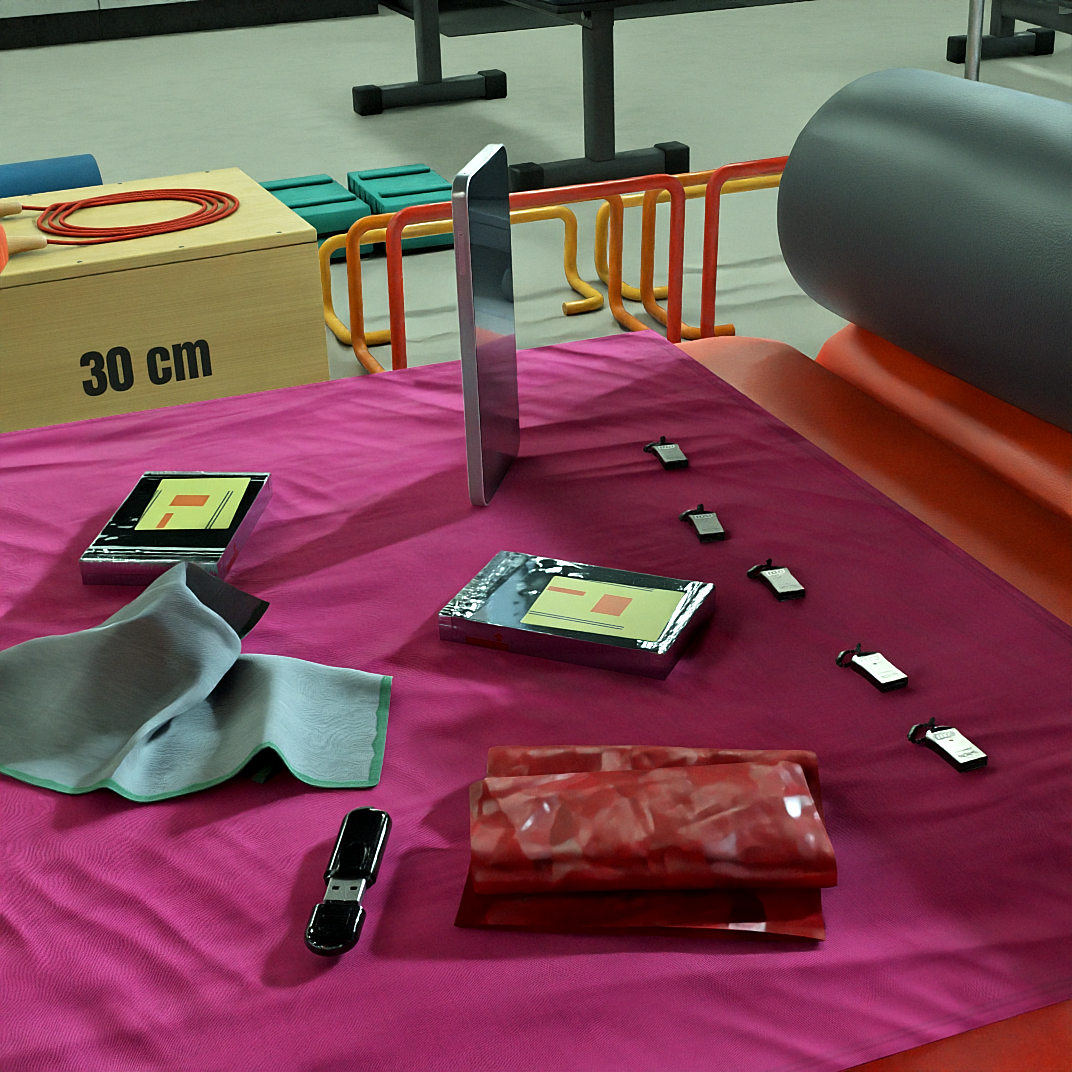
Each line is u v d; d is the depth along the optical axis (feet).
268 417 3.258
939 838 2.014
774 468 2.972
